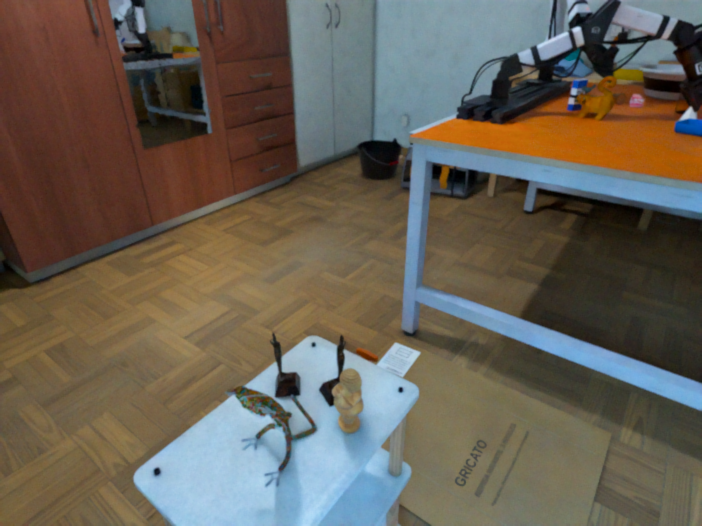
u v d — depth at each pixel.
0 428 1.346
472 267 2.163
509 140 1.288
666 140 1.271
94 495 1.155
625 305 1.874
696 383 1.177
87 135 2.020
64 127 1.935
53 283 2.071
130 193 2.263
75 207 2.069
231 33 2.461
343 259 2.246
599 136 1.319
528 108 1.647
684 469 1.204
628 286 2.002
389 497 0.865
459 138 1.314
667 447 1.265
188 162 2.481
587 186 1.107
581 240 2.405
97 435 1.320
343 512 0.840
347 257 2.264
